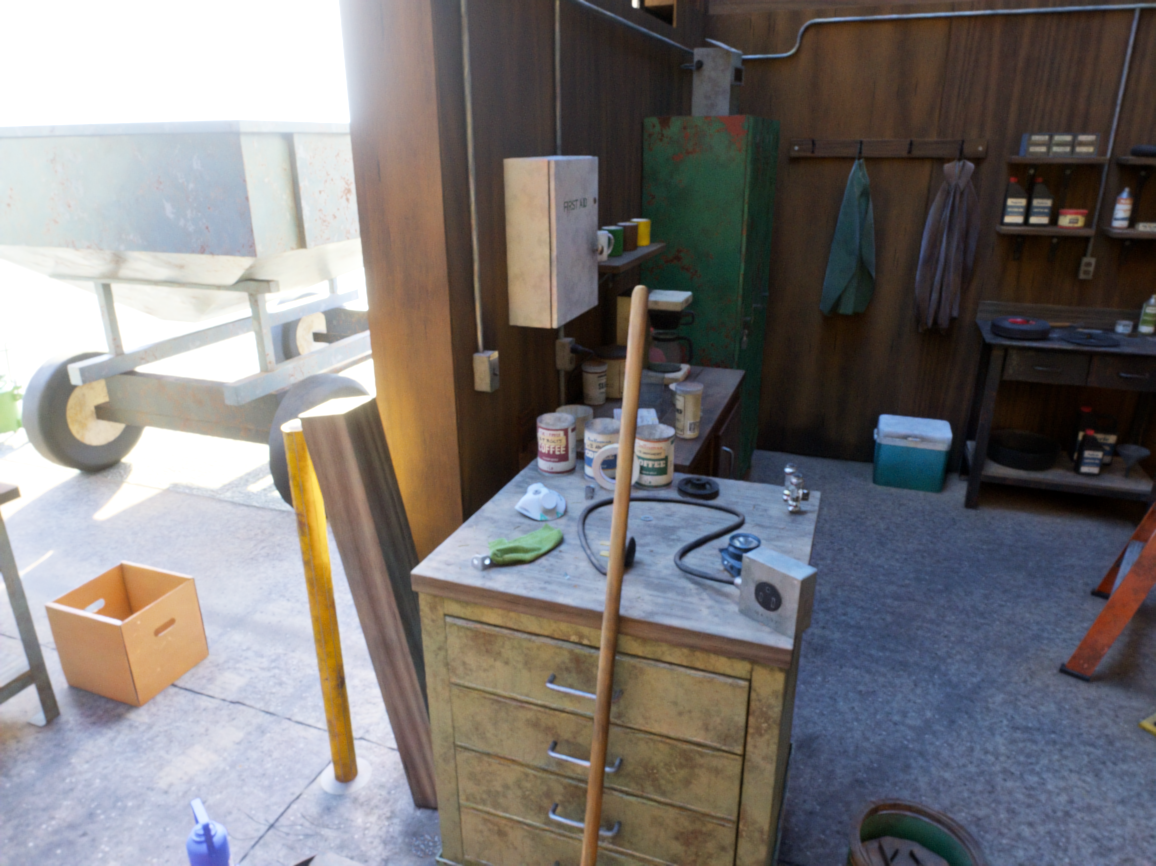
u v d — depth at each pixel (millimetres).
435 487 2142
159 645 2696
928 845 1800
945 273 4031
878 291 4299
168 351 4577
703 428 2550
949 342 4257
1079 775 2340
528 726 1607
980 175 3951
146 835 2156
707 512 1819
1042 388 4170
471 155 1925
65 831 2168
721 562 1574
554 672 1536
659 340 2984
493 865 1783
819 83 4068
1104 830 2150
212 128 3054
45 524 3939
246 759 2427
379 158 1878
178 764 2407
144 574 2882
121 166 3330
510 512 1825
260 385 3870
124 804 2259
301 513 2023
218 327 4916
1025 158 3675
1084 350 3633
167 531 3864
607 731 1434
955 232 3966
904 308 4281
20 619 2450
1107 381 3643
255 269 3568
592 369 2699
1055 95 3733
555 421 2069
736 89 3269
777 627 1372
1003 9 3695
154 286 4001
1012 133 3845
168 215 3327
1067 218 3743
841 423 4606
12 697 2458
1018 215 3841
